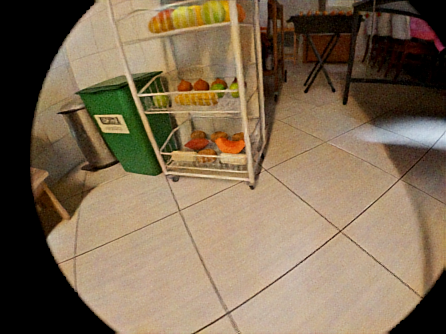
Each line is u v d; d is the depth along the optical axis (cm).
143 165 90.9
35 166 83.2
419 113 133.4
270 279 51.1
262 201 75.5
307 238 60.6
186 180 90.2
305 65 324.0
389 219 62.8
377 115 134.1
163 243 62.8
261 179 86.4
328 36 306.9
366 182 79.1
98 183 93.3
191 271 54.4
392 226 60.3
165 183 89.5
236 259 56.8
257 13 65.4
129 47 86.2
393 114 134.0
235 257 57.4
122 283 51.3
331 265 52.5
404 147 97.9
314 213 68.6
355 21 120.6
